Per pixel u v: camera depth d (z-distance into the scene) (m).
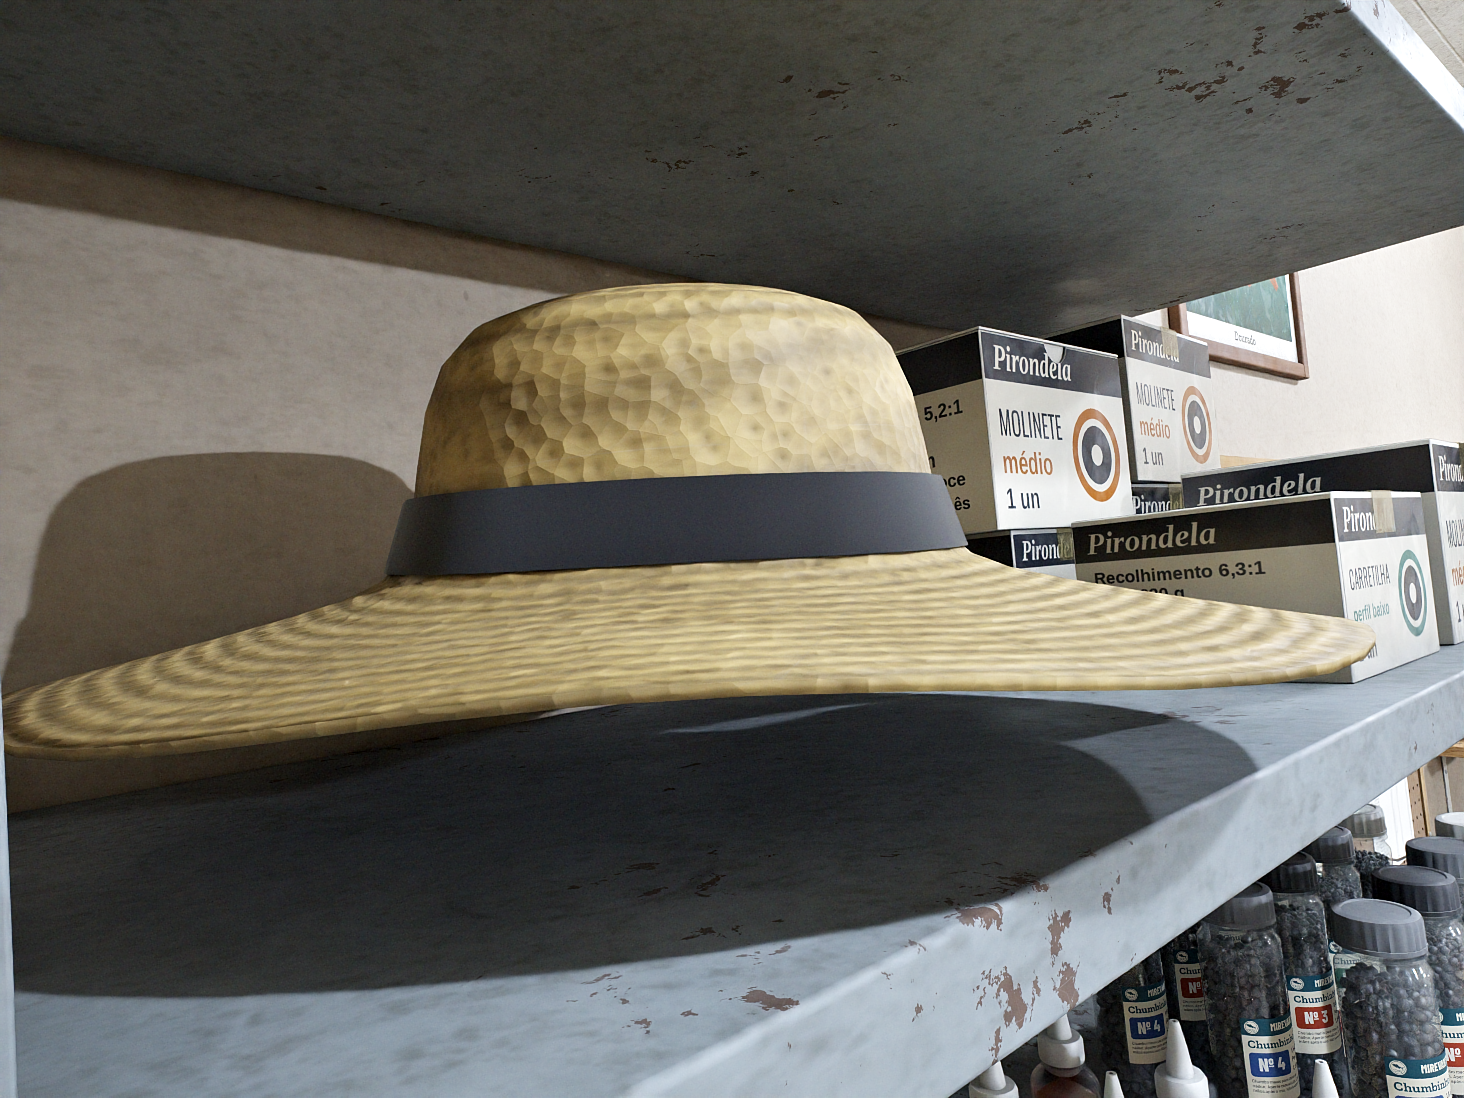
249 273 0.492
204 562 0.466
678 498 0.264
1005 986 0.184
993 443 0.542
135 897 0.247
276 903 0.230
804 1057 0.148
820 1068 0.150
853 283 0.714
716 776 0.337
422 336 0.552
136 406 0.454
